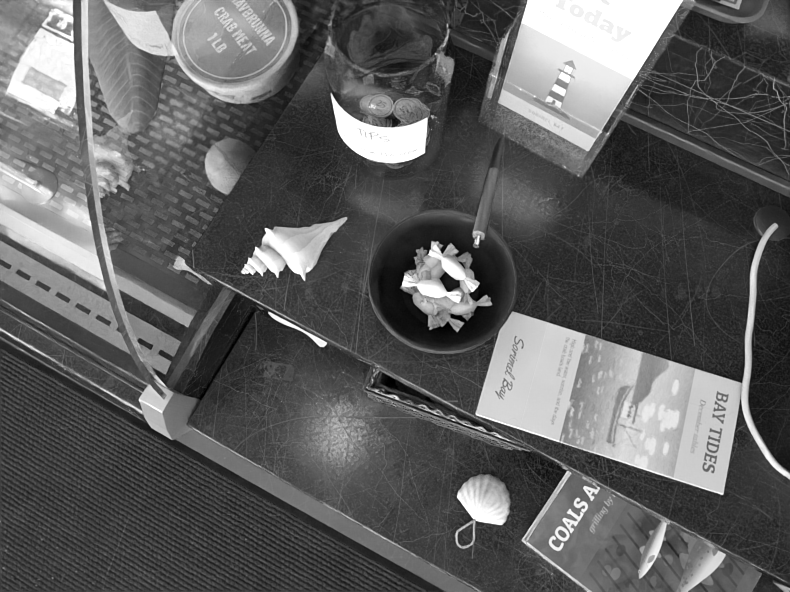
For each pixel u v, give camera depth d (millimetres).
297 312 505
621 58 428
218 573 1188
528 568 669
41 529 1209
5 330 706
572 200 532
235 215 528
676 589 644
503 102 548
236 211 529
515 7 498
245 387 721
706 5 430
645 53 412
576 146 546
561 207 530
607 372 490
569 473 692
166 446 1252
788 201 532
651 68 485
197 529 1209
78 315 708
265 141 547
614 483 470
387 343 499
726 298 509
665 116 526
